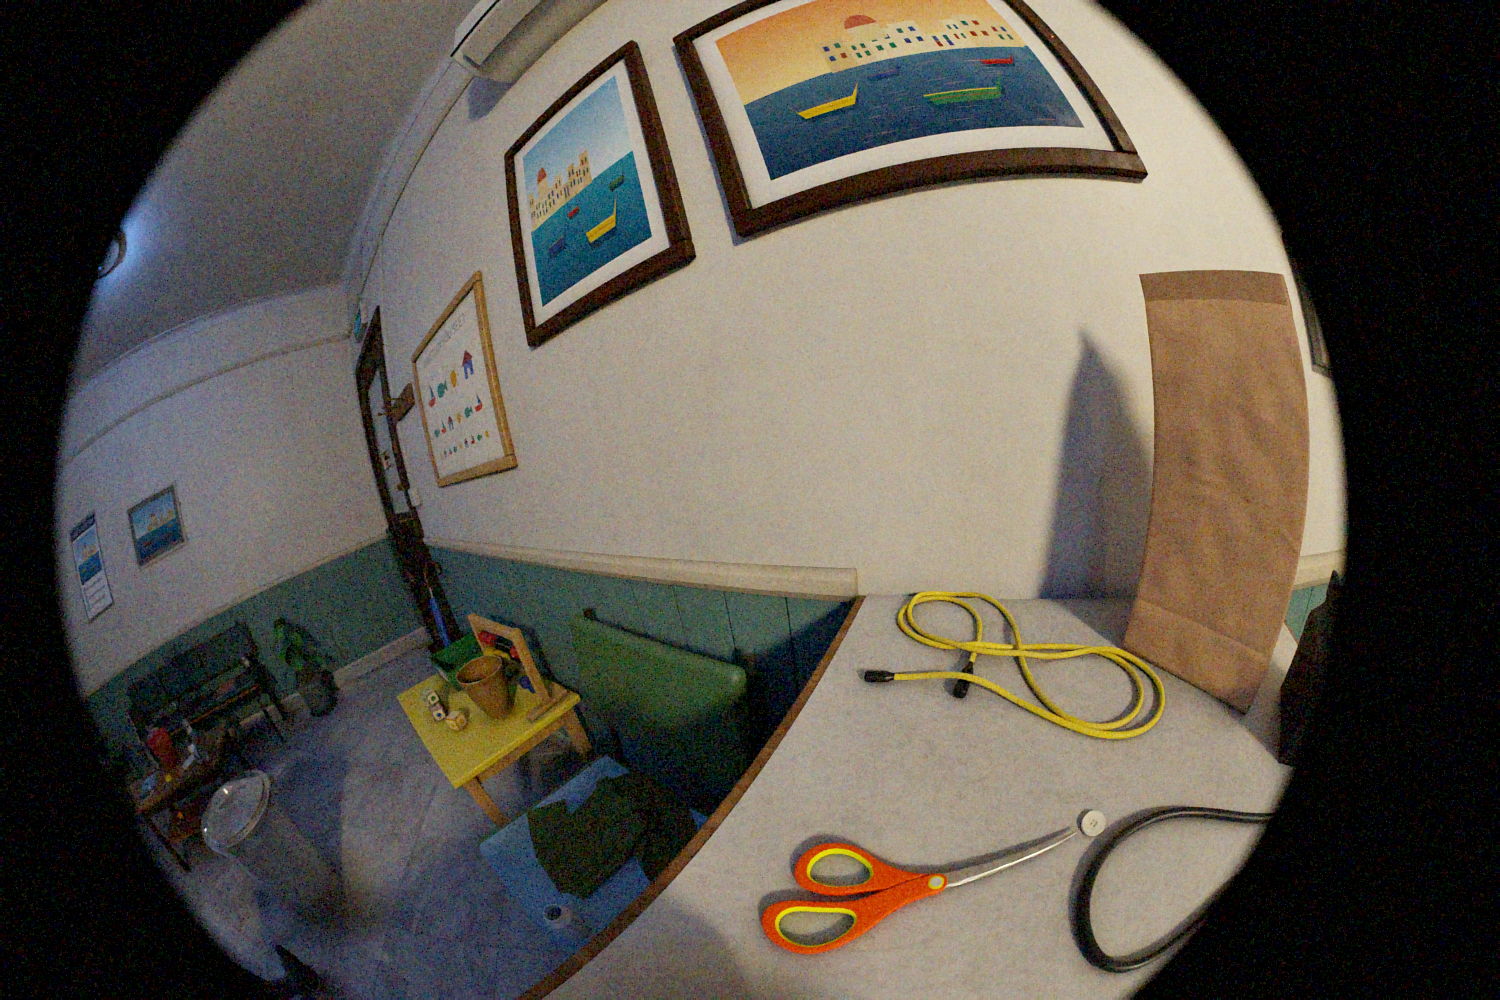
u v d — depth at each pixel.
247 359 1.437
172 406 0.896
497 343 0.832
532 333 0.712
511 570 1.121
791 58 0.280
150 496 0.768
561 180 0.560
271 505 1.744
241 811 0.358
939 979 0.072
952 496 0.407
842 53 0.245
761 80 0.318
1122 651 0.209
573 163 0.532
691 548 0.669
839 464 0.479
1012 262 0.278
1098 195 0.172
